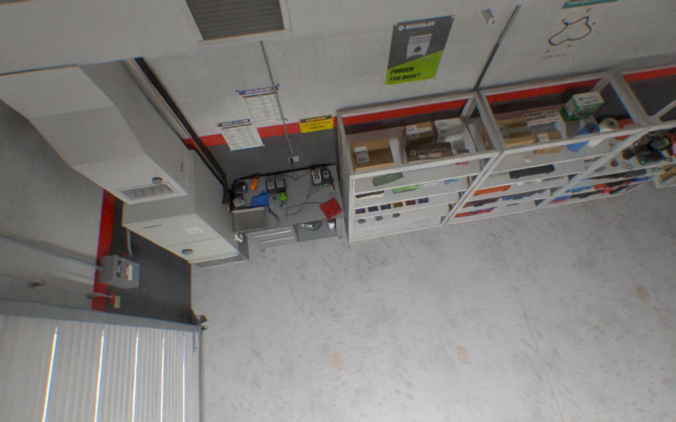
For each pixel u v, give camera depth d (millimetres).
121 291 2792
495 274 4160
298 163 3671
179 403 3221
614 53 2916
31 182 2096
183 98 2526
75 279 2320
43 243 2110
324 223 4278
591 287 4089
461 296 4065
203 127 2863
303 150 3454
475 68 2783
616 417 3578
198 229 3026
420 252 4275
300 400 3668
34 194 2104
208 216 3031
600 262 4203
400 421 3585
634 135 2881
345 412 3621
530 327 3925
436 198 3653
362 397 3673
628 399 3639
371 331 3926
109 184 2440
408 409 3626
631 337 3873
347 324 3958
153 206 2748
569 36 2635
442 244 4311
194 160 2915
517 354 3818
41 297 2032
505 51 2664
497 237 4338
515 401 3643
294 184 3655
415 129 3091
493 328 3925
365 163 2860
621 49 2884
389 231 4307
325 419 3599
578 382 3706
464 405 3634
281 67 2419
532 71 2944
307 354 3841
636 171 3807
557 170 3467
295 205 3561
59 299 2160
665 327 3909
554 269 4176
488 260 4227
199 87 2456
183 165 2773
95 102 1886
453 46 2522
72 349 2116
